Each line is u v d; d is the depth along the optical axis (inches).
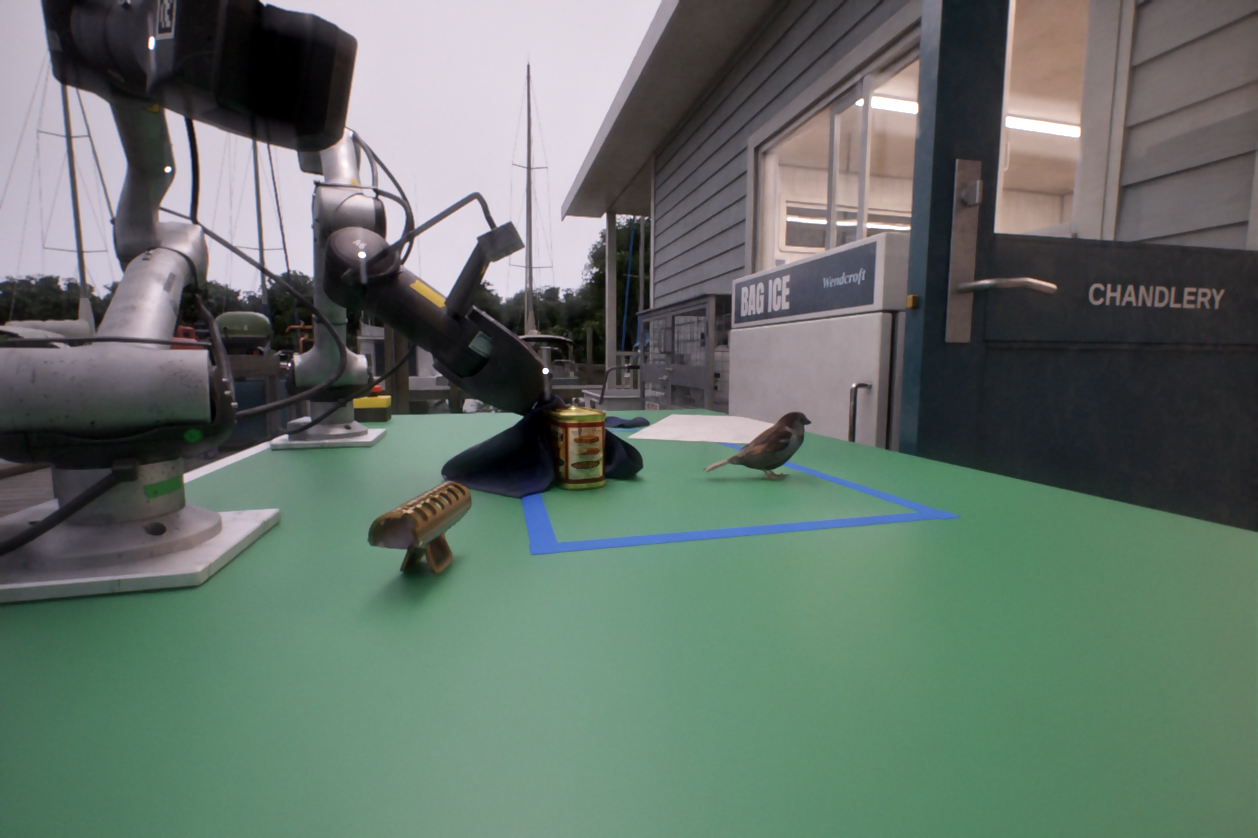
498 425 46.05
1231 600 12.88
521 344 24.03
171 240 23.34
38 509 14.51
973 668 9.97
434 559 14.20
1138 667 10.03
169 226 23.81
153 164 21.84
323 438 34.49
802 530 17.97
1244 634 11.27
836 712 8.70
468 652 10.41
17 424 13.03
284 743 7.93
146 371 14.32
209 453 130.93
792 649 10.59
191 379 14.77
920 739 8.09
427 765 7.52
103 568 13.29
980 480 25.75
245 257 25.70
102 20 13.89
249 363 138.52
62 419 13.42
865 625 11.56
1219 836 6.46
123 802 6.86
